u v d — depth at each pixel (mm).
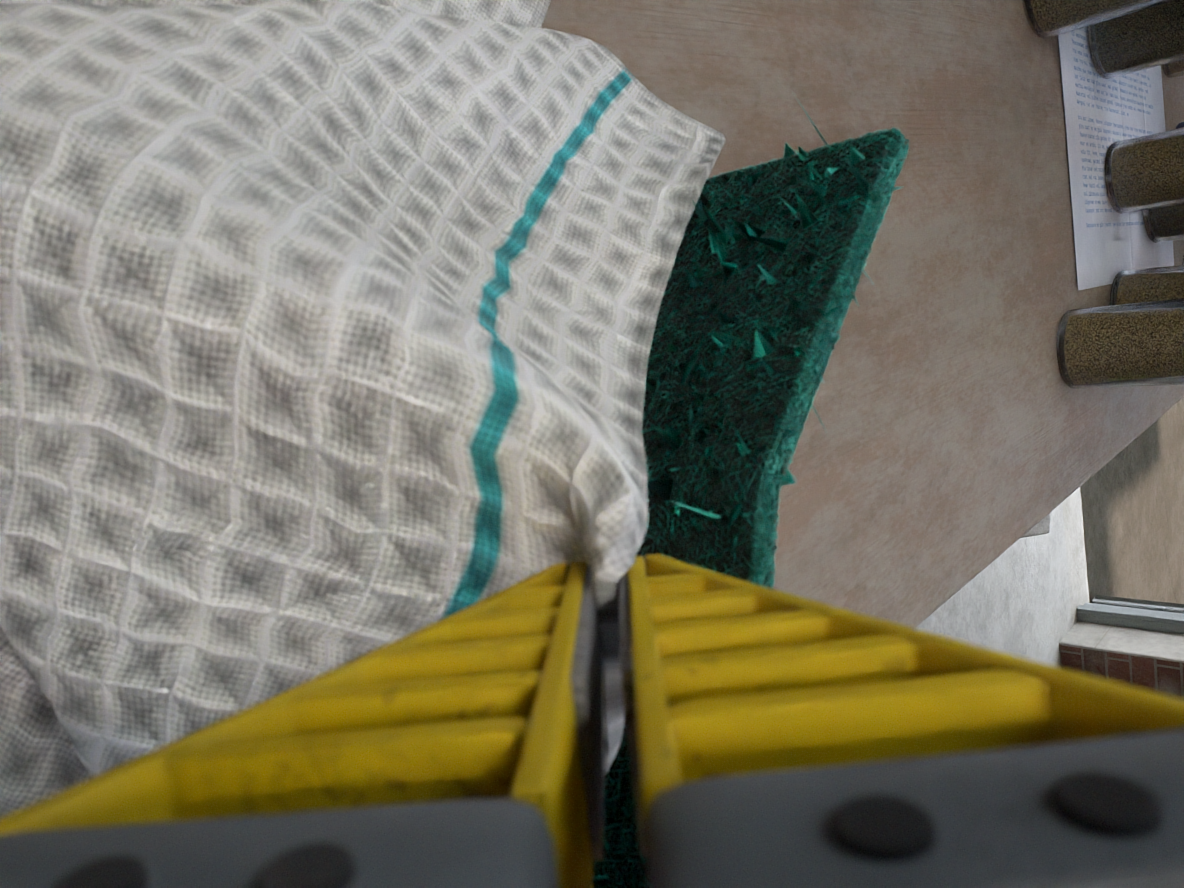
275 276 101
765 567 133
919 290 359
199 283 99
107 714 120
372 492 109
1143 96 579
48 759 134
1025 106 439
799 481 300
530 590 95
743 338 154
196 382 102
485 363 105
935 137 370
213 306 99
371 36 154
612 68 207
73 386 102
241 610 117
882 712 55
